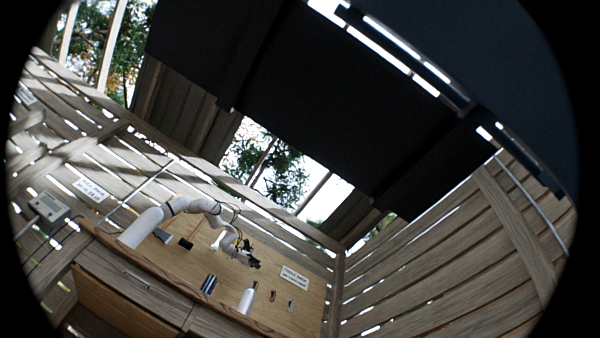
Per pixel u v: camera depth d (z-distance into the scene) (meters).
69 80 2.127
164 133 2.447
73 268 0.863
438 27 0.224
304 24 0.350
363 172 0.450
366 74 0.366
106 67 2.197
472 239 1.247
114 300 0.907
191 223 1.868
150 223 1.219
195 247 1.751
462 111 0.353
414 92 0.363
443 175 0.418
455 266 1.248
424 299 1.301
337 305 1.960
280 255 2.089
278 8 0.325
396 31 0.235
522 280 0.883
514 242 0.955
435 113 0.371
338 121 0.413
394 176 0.435
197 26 0.382
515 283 0.905
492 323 0.893
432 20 0.222
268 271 1.923
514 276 0.928
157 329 0.947
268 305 1.726
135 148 2.091
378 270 1.829
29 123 1.260
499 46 0.217
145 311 0.902
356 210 2.452
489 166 1.414
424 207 0.459
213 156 2.472
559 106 0.224
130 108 2.389
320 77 0.383
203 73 0.422
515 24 0.202
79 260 0.866
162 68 2.091
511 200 1.134
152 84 2.139
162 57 0.422
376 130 0.406
